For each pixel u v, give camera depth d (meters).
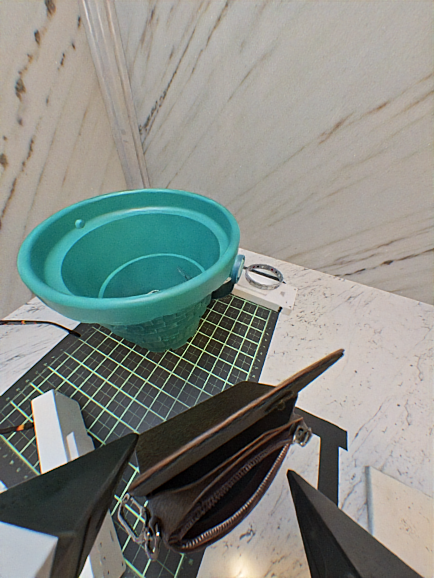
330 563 0.061
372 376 0.287
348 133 0.284
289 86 0.278
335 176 0.324
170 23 0.287
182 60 0.310
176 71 0.322
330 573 0.060
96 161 0.394
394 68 0.230
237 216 0.450
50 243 0.209
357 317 0.363
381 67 0.233
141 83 0.356
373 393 0.270
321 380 0.281
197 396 0.259
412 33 0.209
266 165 0.357
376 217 0.336
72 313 0.141
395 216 0.324
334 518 0.071
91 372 0.275
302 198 0.367
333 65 0.248
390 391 0.273
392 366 0.299
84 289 0.232
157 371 0.280
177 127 0.380
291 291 0.376
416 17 0.202
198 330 0.329
